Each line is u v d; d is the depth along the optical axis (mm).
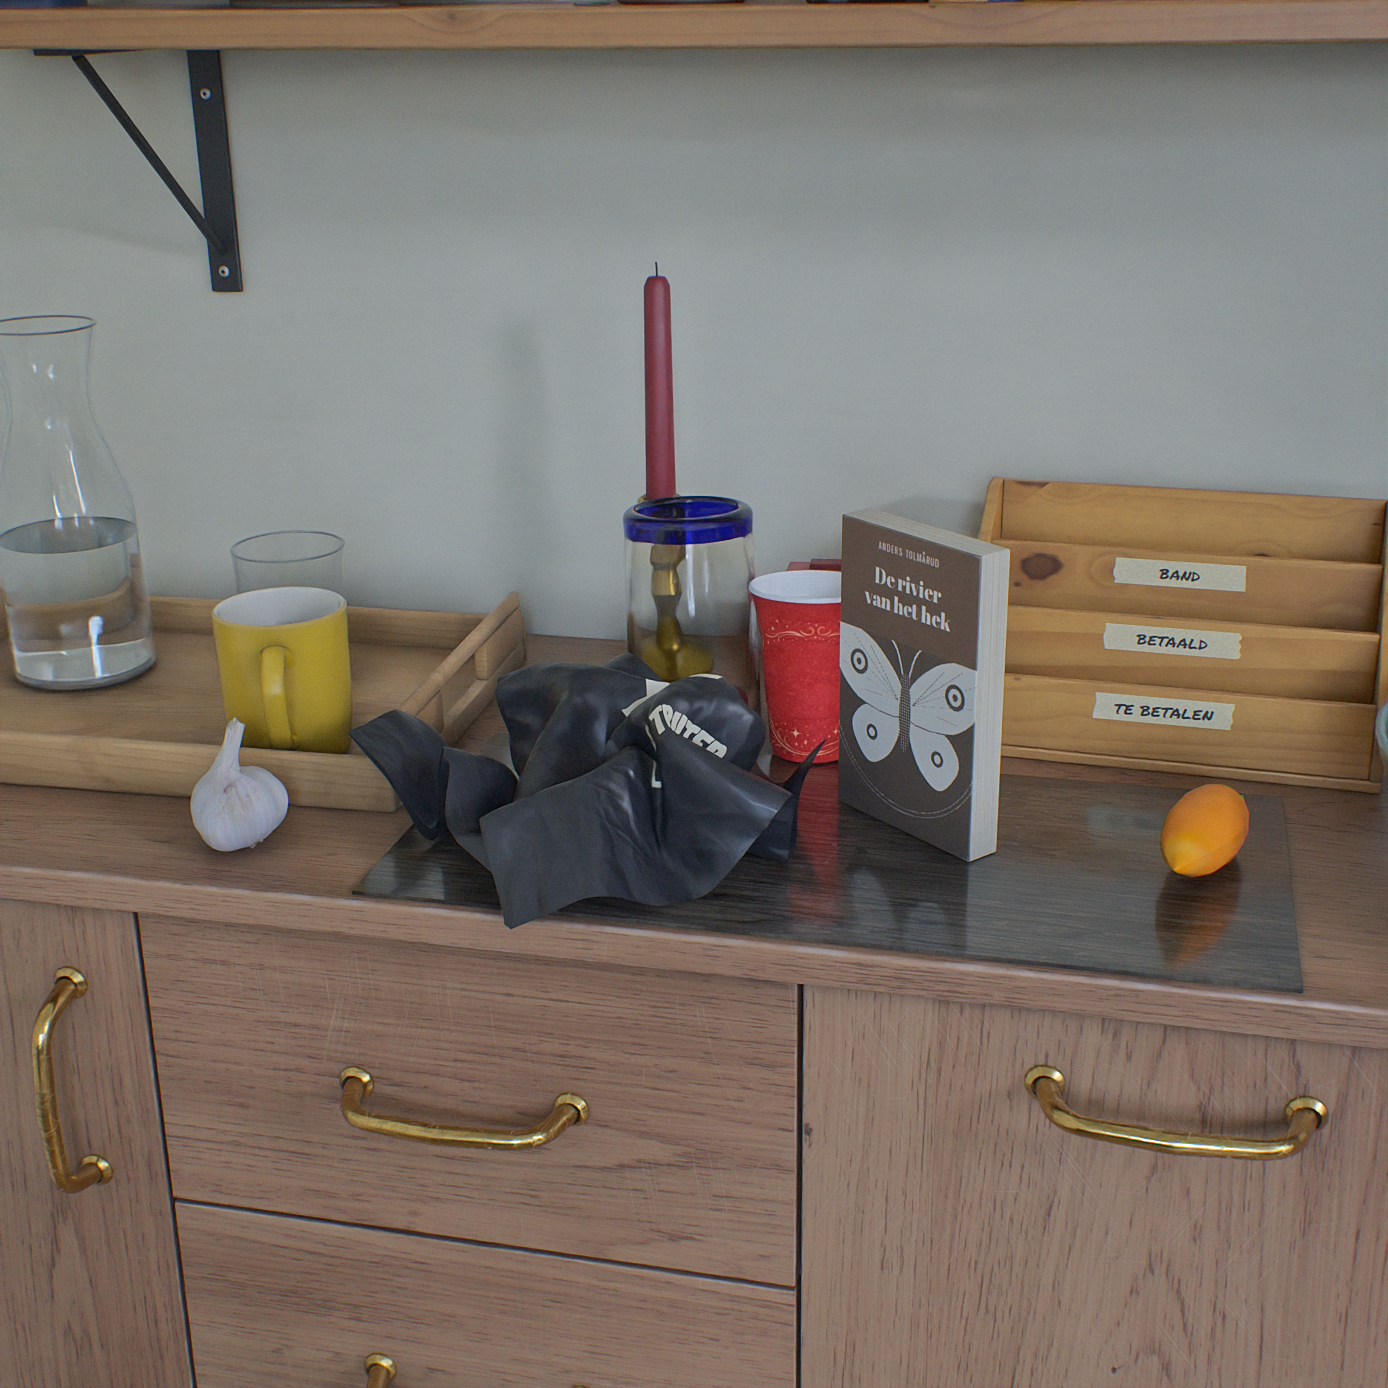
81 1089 1142
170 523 1508
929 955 969
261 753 1147
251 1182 1136
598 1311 1107
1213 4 991
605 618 1446
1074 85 1236
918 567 1041
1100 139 1244
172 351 1455
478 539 1449
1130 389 1294
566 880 993
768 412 1360
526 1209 1094
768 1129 1036
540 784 1071
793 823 1074
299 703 1166
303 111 1365
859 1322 1065
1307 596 1214
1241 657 1192
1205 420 1289
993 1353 1051
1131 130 1237
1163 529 1272
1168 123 1230
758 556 1399
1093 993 947
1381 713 1047
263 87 1366
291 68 1357
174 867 1078
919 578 1042
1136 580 1241
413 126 1350
